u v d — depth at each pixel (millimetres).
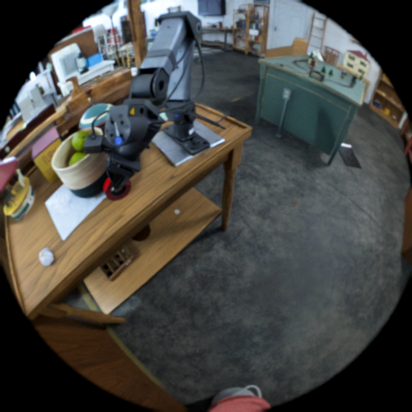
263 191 1468
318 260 1125
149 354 811
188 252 1203
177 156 580
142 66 319
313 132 1563
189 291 1057
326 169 1613
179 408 541
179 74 446
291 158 1688
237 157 764
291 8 2540
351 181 1528
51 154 510
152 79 318
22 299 300
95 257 422
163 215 1129
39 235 432
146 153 613
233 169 815
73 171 387
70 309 476
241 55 4185
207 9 3749
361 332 753
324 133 1476
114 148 379
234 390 632
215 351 837
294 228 1277
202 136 635
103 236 430
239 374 737
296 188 1482
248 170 1596
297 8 2441
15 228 440
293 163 1649
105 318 703
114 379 472
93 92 769
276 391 630
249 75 3045
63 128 698
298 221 1308
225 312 979
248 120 2050
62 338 439
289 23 2956
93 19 4174
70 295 978
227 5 3474
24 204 460
